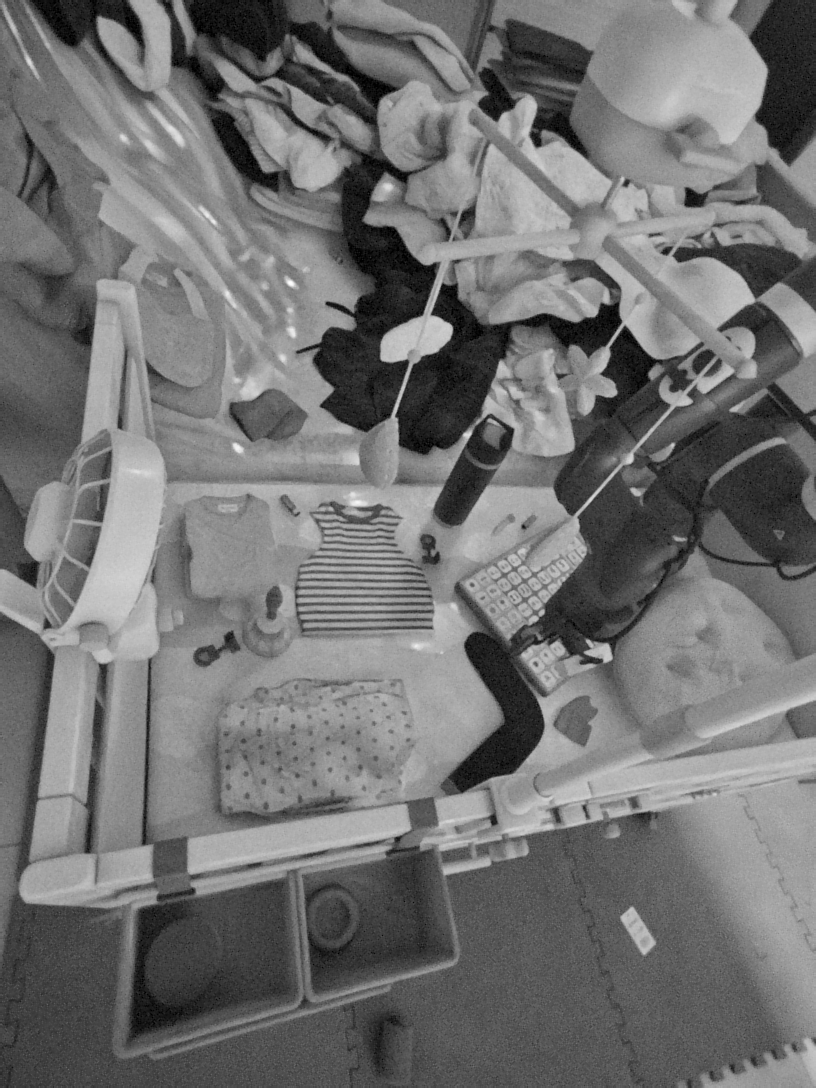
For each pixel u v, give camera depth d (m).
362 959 0.605
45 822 0.434
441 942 0.577
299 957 0.513
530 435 1.274
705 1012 1.335
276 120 1.434
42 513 0.363
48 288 0.838
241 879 0.535
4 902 1.128
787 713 1.142
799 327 0.625
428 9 2.630
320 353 1.253
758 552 0.924
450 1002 1.216
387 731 0.837
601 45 0.326
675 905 1.442
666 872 1.479
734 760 0.617
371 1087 1.116
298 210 1.514
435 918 0.591
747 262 1.359
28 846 1.173
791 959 1.448
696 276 1.327
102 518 0.395
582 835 1.473
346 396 1.222
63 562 0.383
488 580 1.084
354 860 0.567
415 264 1.478
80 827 0.473
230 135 1.429
